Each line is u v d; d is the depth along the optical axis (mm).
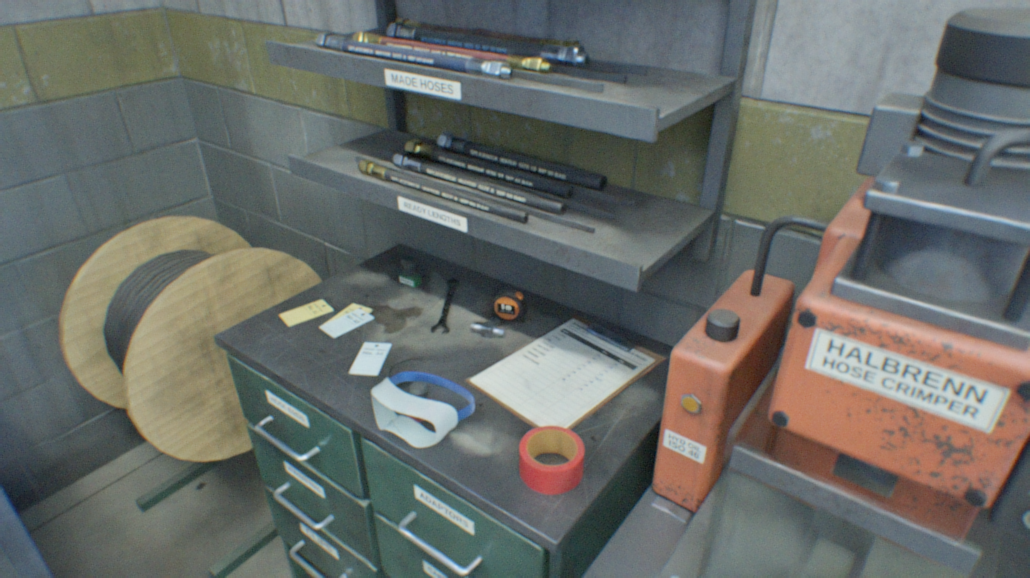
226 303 1656
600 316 1411
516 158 1259
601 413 1142
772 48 980
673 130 1130
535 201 1104
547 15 1190
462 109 1403
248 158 2016
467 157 1260
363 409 1152
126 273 1768
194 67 1985
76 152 1888
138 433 2315
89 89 1865
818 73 957
